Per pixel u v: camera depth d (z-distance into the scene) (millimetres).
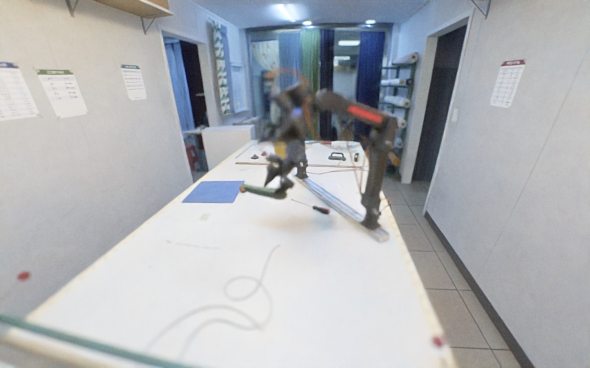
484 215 1450
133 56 1697
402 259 757
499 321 1220
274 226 960
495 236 1330
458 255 1729
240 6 2622
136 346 484
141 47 1765
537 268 1015
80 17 1258
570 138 882
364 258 771
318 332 530
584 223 814
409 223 2335
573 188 865
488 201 1417
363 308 589
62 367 431
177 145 2391
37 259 1122
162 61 2034
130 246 824
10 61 960
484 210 1453
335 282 678
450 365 441
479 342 1172
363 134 4632
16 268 1028
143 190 1931
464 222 1682
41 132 1121
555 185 948
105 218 1555
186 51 4146
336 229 934
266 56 4279
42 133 1126
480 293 1416
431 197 2302
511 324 1135
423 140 3076
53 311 553
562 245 899
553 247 941
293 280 689
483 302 1376
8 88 963
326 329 537
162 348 484
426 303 589
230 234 908
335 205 1063
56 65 1162
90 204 1435
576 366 788
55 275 1214
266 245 846
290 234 909
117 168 1645
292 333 529
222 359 468
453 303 1424
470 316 1326
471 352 1126
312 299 622
